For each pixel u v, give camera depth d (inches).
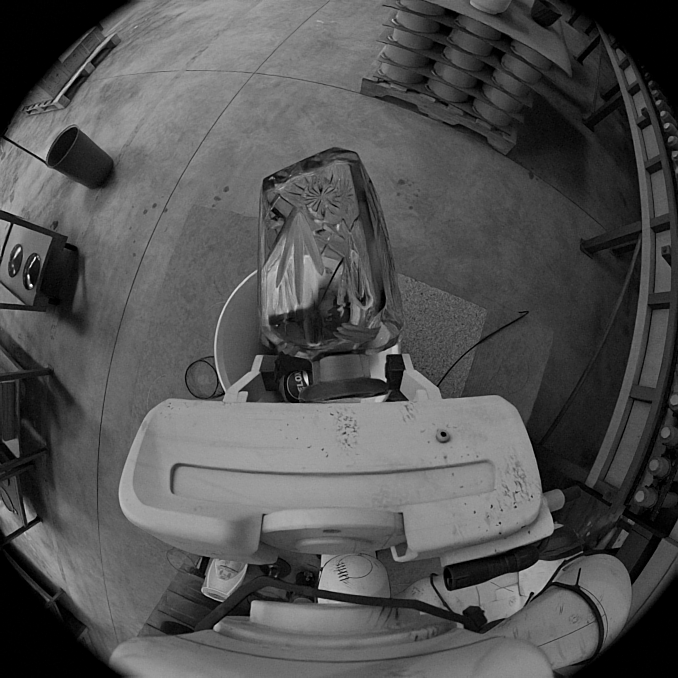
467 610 2.10
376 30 51.80
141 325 51.14
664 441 17.35
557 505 3.87
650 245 33.36
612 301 56.11
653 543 22.13
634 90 31.01
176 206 50.96
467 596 11.51
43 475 49.61
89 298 50.22
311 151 52.06
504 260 54.28
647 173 33.38
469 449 4.48
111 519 51.16
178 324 26.17
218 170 51.23
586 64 55.55
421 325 26.46
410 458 4.40
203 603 32.01
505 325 26.81
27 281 38.71
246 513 3.47
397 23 30.98
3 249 38.04
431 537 3.33
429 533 3.38
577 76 55.22
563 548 9.93
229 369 16.27
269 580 2.33
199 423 4.77
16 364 39.81
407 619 2.32
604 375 56.31
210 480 4.01
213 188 51.29
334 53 51.55
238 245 25.96
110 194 49.82
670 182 20.81
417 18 28.58
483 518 3.46
